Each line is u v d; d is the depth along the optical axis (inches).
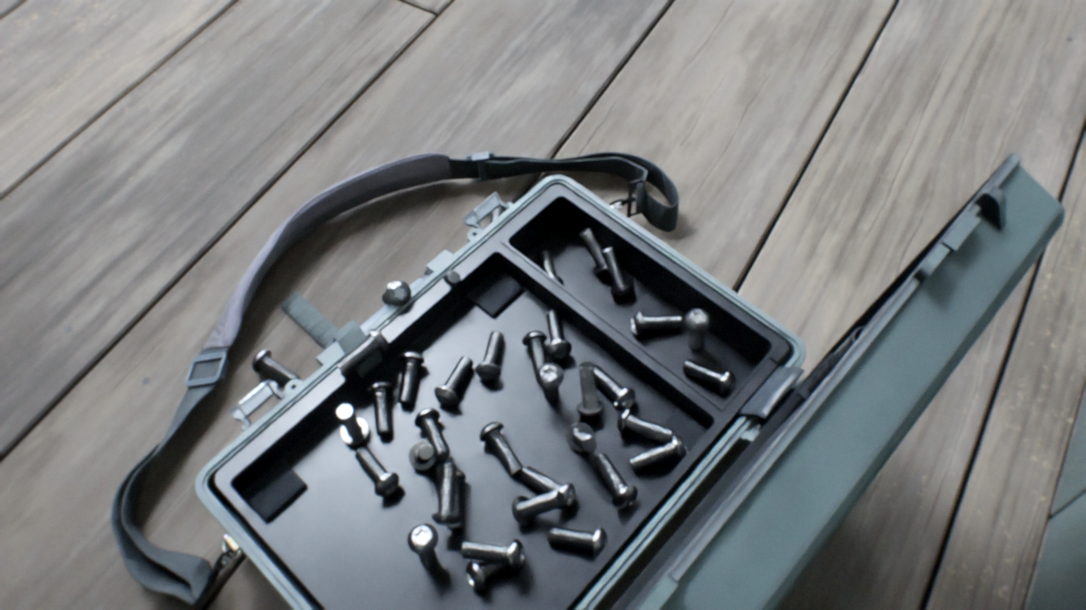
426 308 28.47
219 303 31.19
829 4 39.42
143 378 29.57
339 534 25.41
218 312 30.98
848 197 33.06
